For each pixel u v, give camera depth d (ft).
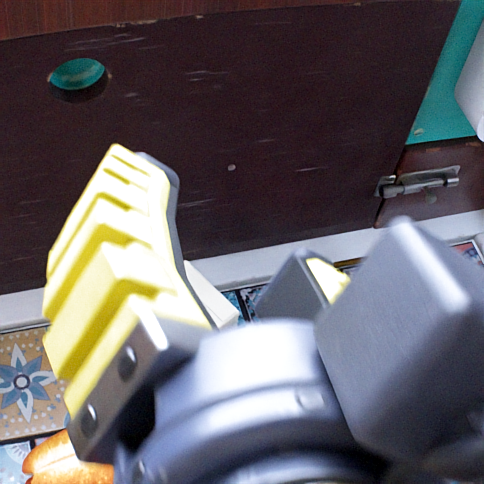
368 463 0.298
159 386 0.343
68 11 1.316
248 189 1.982
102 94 1.548
